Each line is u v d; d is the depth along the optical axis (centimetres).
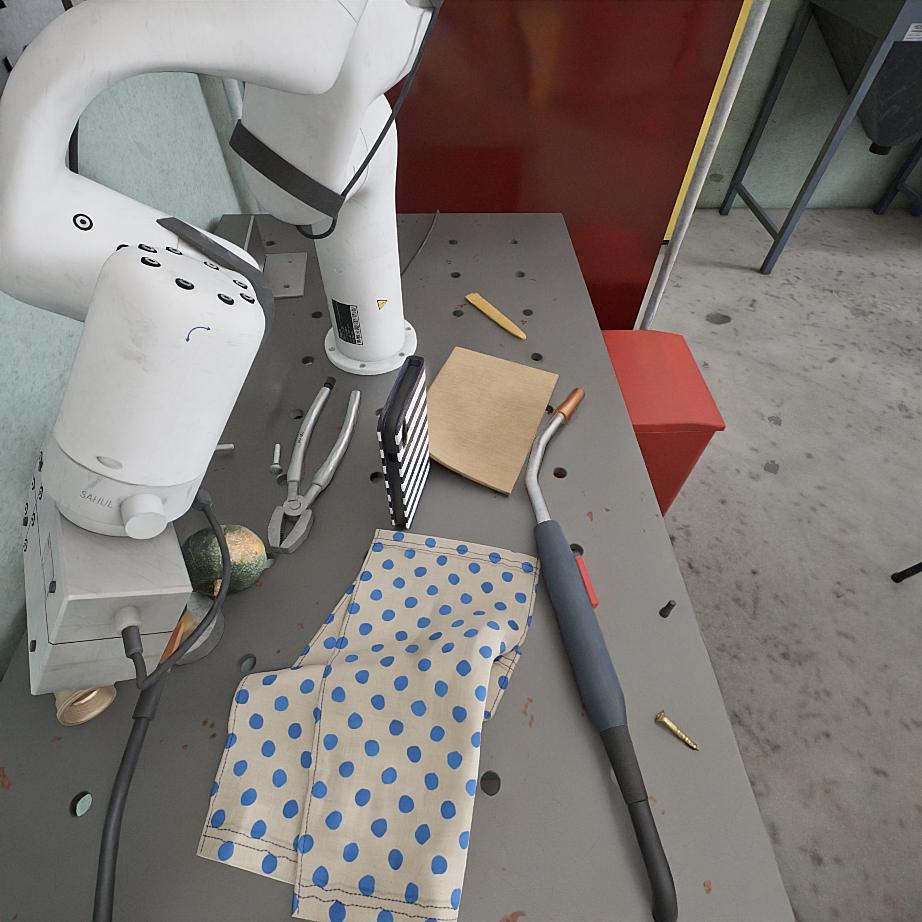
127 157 69.2
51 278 26.4
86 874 37.2
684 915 36.5
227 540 46.1
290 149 42.5
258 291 30.4
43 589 28.0
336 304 63.6
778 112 244.3
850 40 194.5
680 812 40.2
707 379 196.3
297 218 48.0
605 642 48.1
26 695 44.4
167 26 22.7
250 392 67.2
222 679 45.5
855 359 205.0
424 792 40.1
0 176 23.7
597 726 42.0
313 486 56.8
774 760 118.6
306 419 62.5
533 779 41.3
